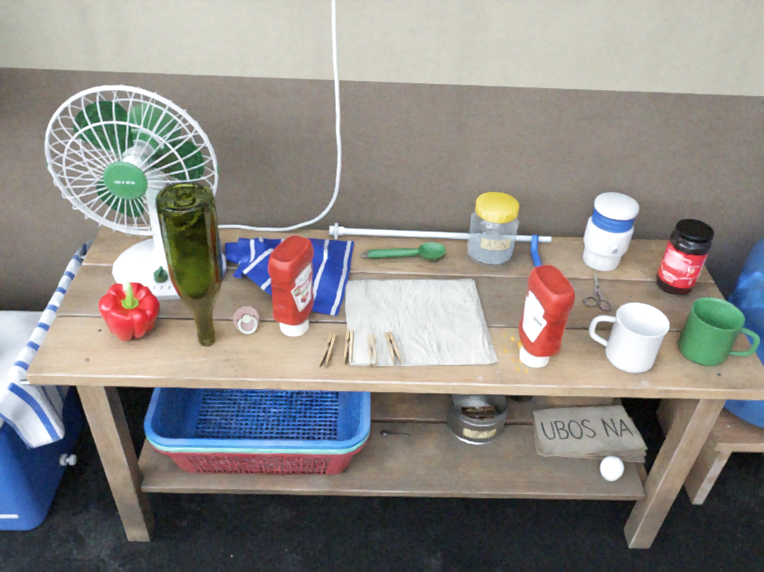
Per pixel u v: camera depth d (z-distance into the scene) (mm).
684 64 1258
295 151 1359
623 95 1294
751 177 1407
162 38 1219
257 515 1481
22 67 1248
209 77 1264
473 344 1179
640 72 1267
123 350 1140
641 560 1440
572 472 1405
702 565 1438
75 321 1188
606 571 1418
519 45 1233
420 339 1185
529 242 1425
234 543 1430
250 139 1342
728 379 1150
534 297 1083
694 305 1162
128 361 1122
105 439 1218
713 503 1554
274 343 1168
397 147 1356
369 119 1319
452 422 1454
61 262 1522
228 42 1224
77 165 1373
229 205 1435
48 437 1220
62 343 1147
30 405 1173
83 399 1153
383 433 1454
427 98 1293
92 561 1387
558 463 1420
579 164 1384
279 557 1411
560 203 1441
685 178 1407
